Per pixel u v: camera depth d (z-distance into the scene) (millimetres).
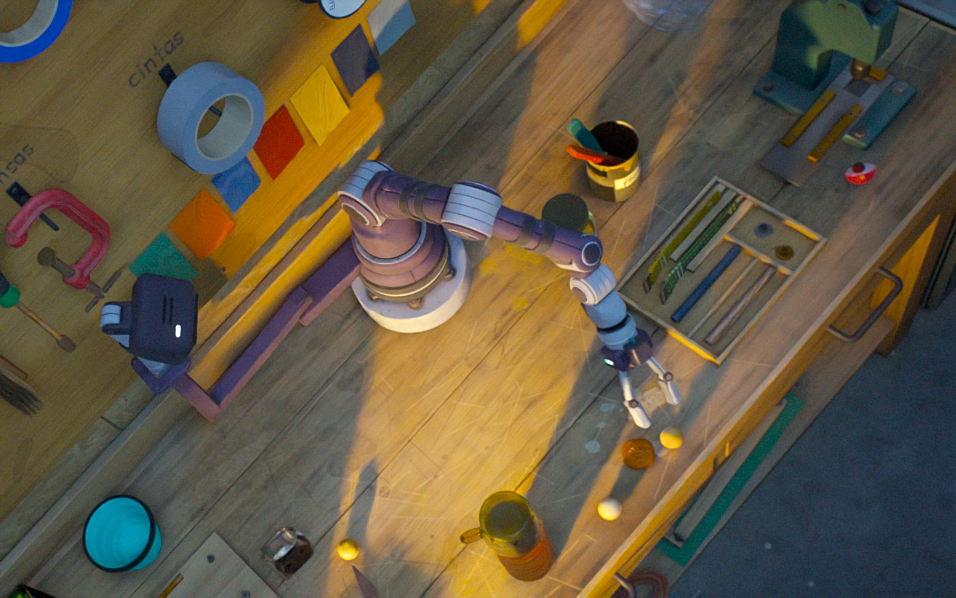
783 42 1517
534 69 1741
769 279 1472
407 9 1492
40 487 1576
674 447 1425
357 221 1448
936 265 2055
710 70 1642
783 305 1467
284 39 1362
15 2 1069
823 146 1485
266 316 1689
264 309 1674
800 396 2120
